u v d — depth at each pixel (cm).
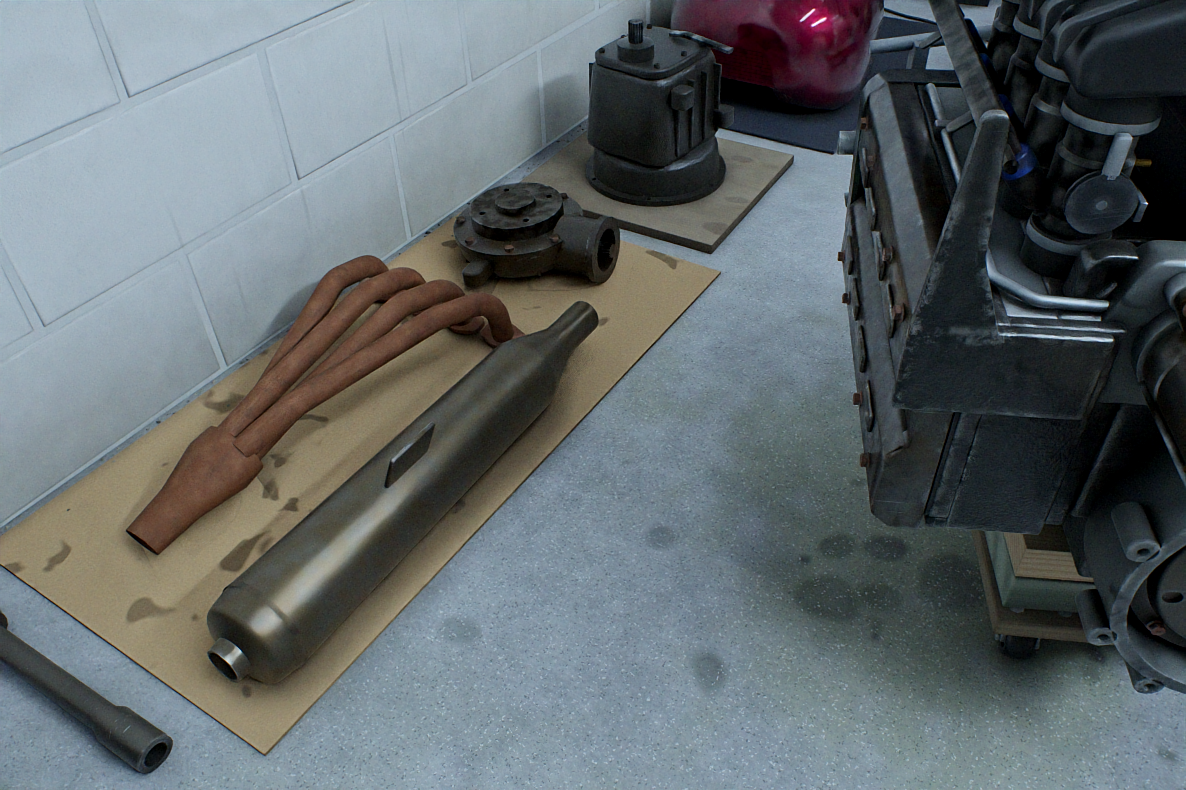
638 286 147.5
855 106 193.8
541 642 99.3
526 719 92.6
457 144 161.8
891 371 76.0
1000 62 78.5
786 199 167.6
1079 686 93.8
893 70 92.0
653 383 130.5
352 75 136.2
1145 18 52.9
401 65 143.9
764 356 134.3
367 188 146.8
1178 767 87.2
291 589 90.9
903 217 72.2
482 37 157.8
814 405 126.2
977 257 56.9
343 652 98.4
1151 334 59.9
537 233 143.9
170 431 125.0
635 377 131.6
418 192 157.3
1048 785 86.3
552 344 121.8
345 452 121.1
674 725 91.7
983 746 89.3
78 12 100.5
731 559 106.9
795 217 162.8
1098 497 71.2
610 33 191.1
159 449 122.4
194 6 111.5
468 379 114.0
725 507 112.9
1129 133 57.2
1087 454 68.6
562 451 120.8
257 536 110.7
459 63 155.0
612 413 126.1
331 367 117.9
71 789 88.4
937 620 100.0
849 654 97.2
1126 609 67.6
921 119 83.0
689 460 119.0
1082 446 68.2
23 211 102.7
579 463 119.1
